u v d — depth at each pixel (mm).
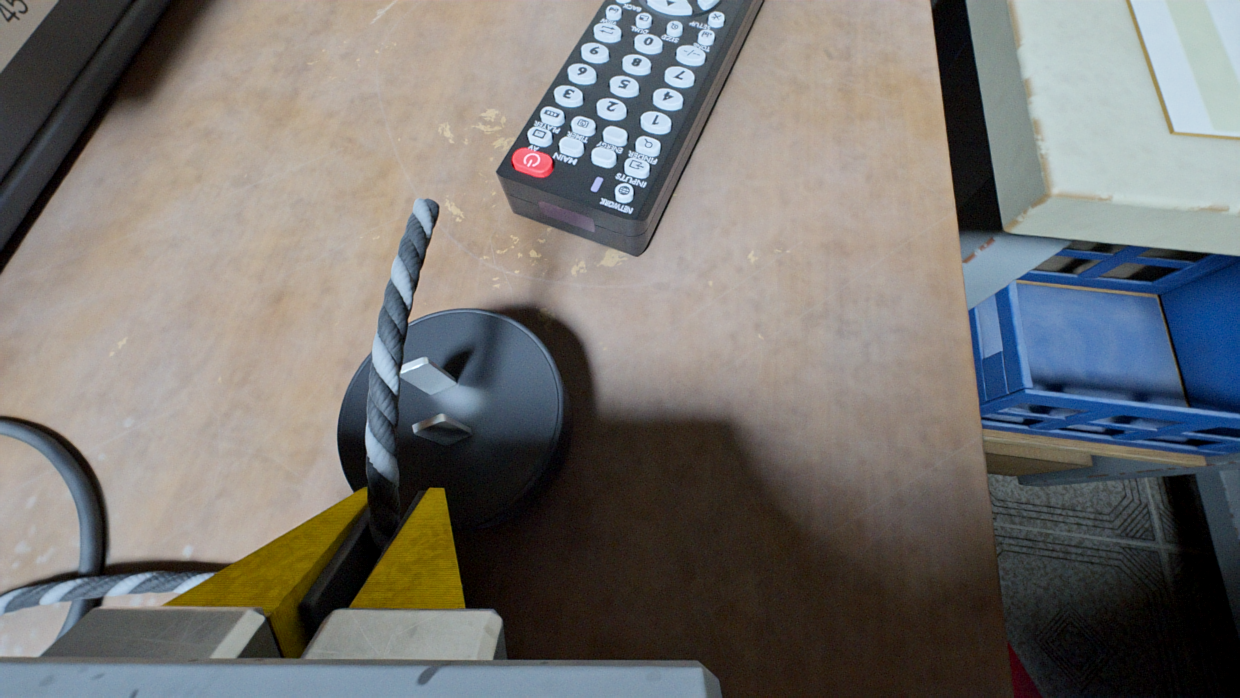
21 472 132
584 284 148
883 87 172
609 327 142
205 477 130
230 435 134
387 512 80
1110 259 560
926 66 175
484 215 158
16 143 155
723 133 167
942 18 317
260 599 64
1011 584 774
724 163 162
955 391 132
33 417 138
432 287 149
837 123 167
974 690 108
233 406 137
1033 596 767
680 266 149
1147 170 156
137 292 151
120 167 170
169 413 137
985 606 114
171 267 154
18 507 129
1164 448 534
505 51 184
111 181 168
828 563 118
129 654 53
